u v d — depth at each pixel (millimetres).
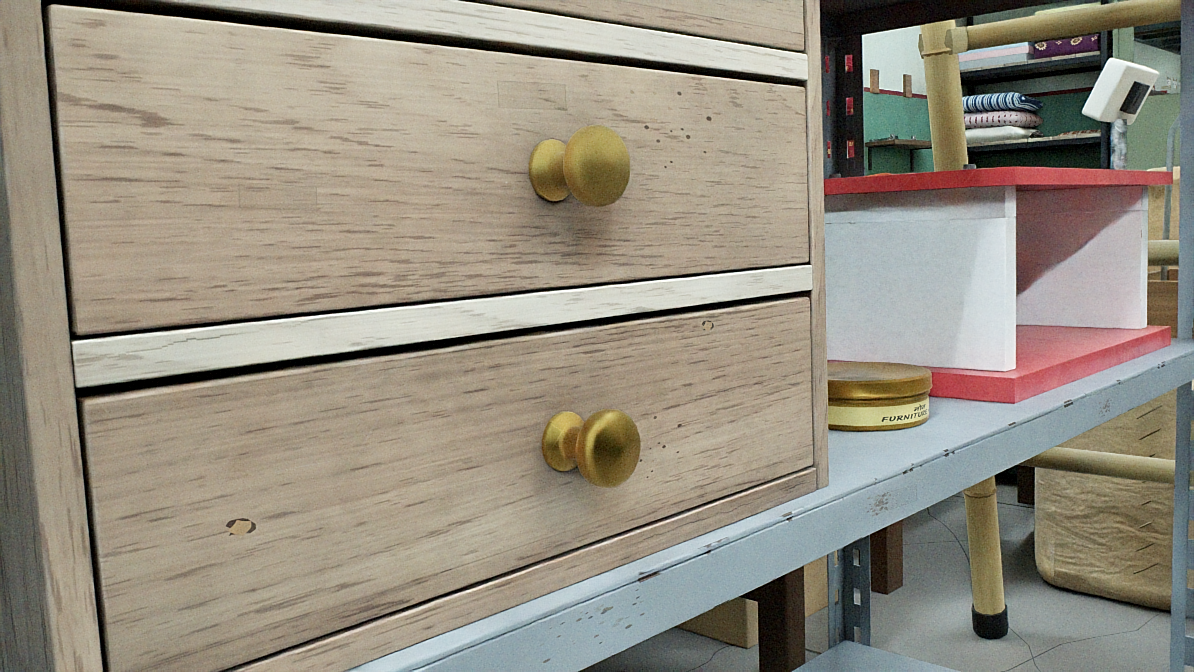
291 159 300
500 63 354
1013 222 731
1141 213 934
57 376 256
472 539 354
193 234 280
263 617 300
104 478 266
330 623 316
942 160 1377
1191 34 974
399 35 333
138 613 274
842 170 1251
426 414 338
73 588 261
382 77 321
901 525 1757
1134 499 1595
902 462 558
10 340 256
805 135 487
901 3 1168
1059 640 1519
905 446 596
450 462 346
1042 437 683
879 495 531
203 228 282
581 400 389
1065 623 1580
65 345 257
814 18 488
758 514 472
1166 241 1261
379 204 322
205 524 286
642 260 410
